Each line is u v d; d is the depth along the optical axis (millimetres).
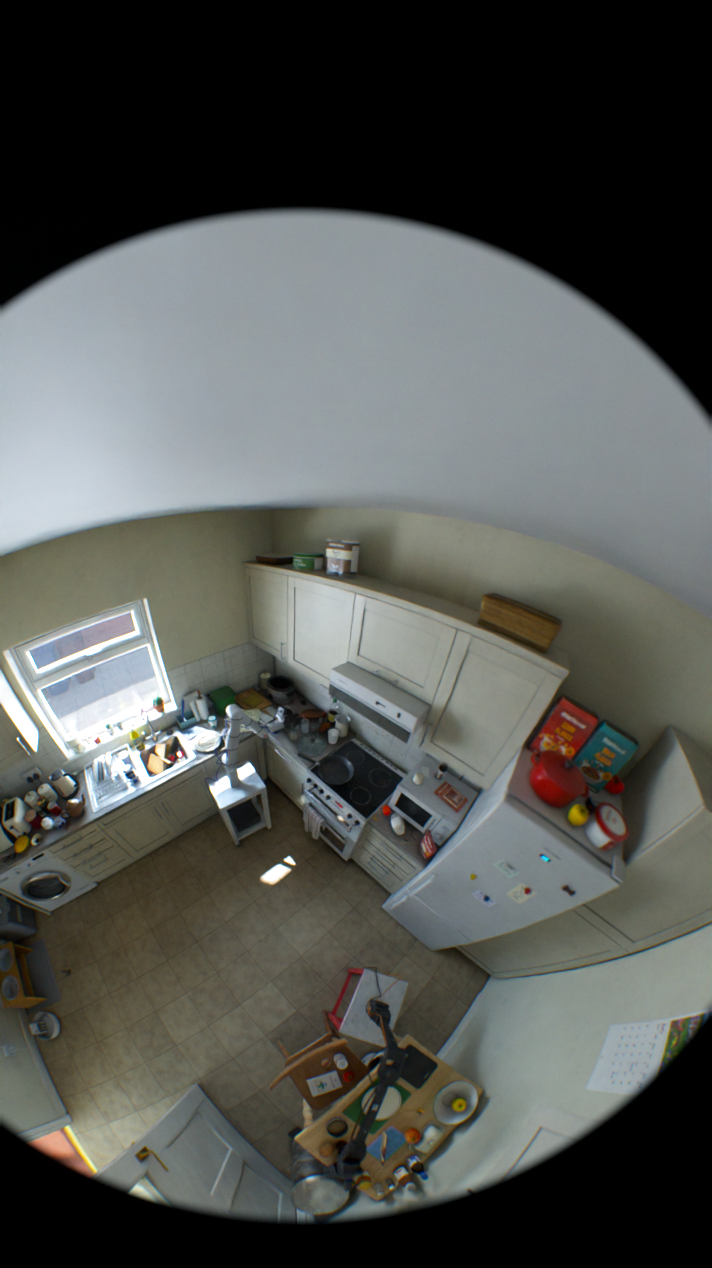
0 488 162
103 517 817
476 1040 847
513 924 889
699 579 161
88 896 1791
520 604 950
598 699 832
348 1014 974
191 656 2179
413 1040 757
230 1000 1346
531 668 852
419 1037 1088
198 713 2405
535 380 56
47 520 490
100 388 81
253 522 1882
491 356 53
